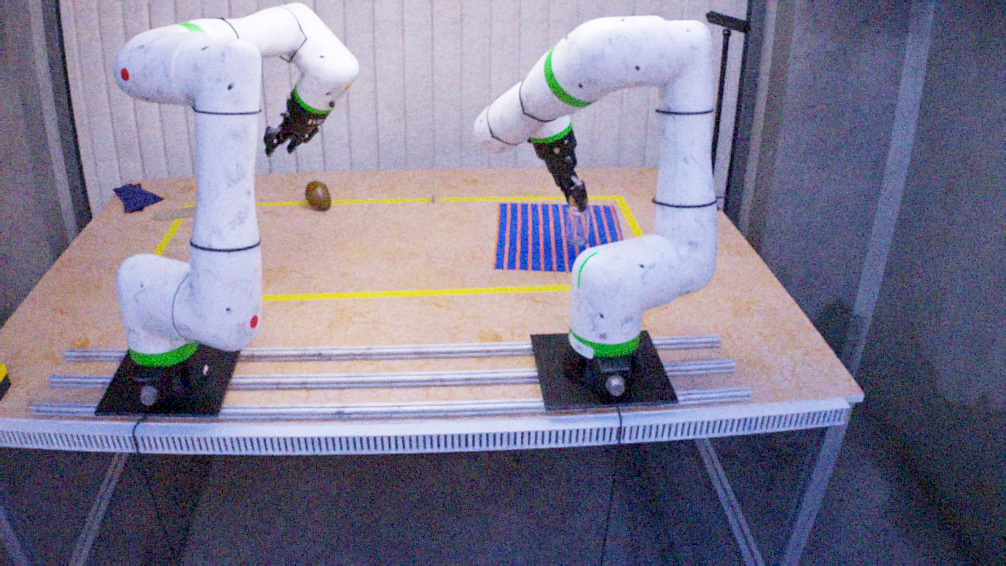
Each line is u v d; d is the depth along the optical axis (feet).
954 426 7.419
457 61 8.290
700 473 8.402
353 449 4.454
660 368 4.900
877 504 7.829
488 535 7.562
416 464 8.486
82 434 4.268
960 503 7.186
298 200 7.454
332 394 4.722
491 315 5.613
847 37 7.567
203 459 8.361
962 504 7.146
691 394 4.686
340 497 7.967
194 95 3.783
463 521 7.728
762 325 5.551
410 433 4.433
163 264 4.236
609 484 8.255
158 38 3.792
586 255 4.494
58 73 7.757
